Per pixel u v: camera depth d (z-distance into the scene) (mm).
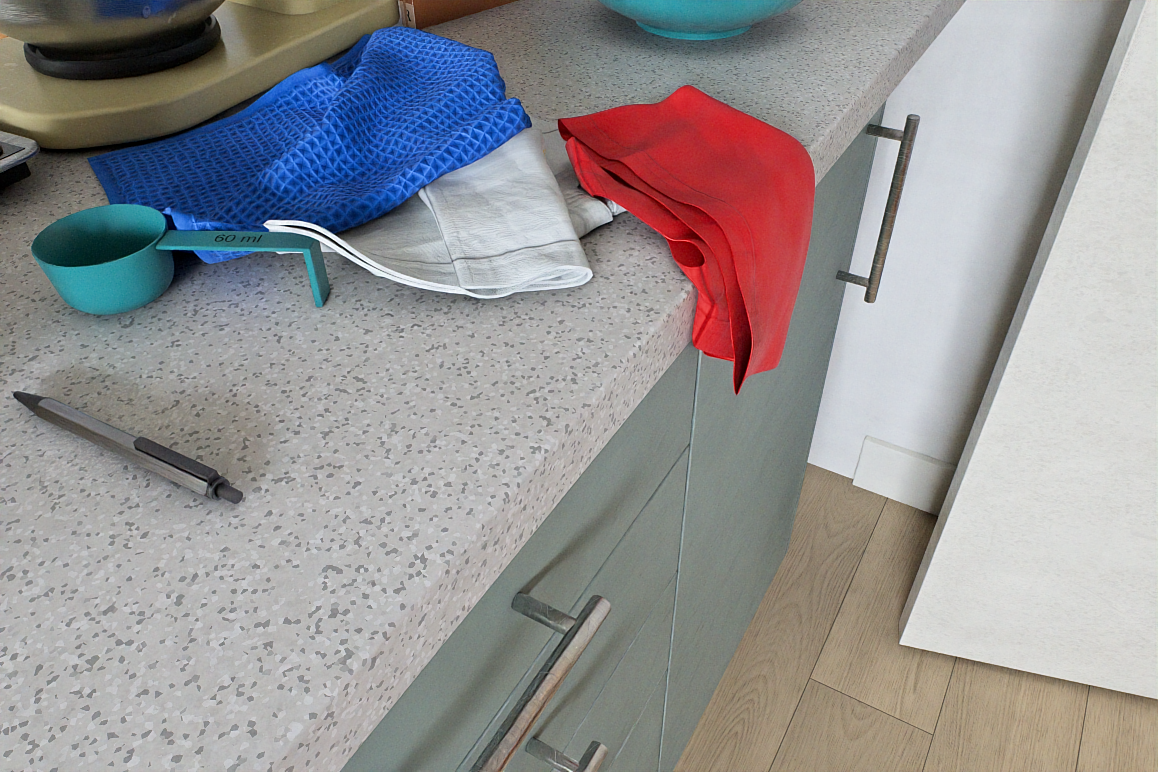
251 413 380
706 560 810
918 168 1224
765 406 817
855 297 1390
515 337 421
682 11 682
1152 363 930
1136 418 976
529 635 474
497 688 458
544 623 430
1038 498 1082
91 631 295
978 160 1176
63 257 443
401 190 472
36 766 259
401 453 361
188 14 593
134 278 421
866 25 769
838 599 1400
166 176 549
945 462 1477
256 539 326
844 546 1483
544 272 437
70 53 597
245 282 460
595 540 518
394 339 421
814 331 910
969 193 1207
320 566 316
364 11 720
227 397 389
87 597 306
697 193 521
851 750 1207
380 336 422
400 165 519
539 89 660
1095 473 1037
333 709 280
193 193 532
